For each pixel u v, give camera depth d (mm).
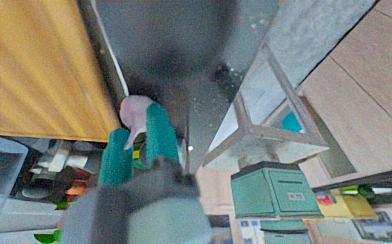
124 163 160
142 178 101
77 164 292
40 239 298
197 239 88
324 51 1122
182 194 100
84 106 182
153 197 89
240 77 173
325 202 1160
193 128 269
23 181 460
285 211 465
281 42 1055
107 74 164
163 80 63
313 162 1169
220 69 163
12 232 441
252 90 1451
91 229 74
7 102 172
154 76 60
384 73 787
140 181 101
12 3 95
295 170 580
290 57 1158
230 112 1751
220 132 2158
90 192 89
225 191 2446
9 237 433
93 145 319
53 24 108
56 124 214
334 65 1045
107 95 182
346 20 944
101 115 198
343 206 1214
